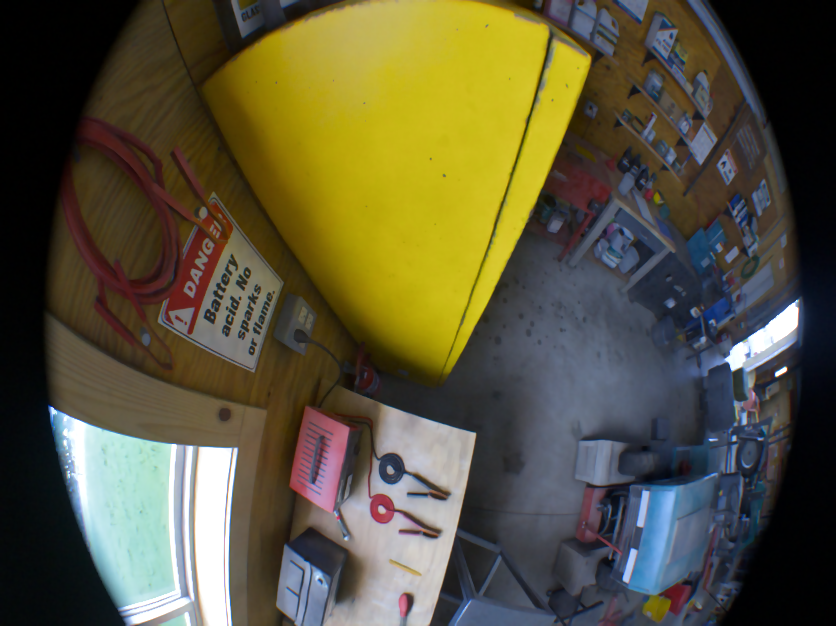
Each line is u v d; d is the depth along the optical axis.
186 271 0.207
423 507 0.640
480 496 1.381
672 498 0.451
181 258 0.162
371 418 0.728
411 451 0.698
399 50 0.127
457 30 0.105
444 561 0.576
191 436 0.219
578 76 0.099
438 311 0.529
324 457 0.549
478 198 0.243
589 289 1.892
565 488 1.356
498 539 1.269
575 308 1.825
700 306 1.159
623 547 0.625
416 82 0.150
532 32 0.088
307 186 0.289
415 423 0.726
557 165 1.221
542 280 1.904
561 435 1.492
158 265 0.129
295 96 0.166
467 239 0.307
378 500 0.639
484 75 0.131
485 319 1.784
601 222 1.396
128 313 0.099
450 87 0.148
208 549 0.242
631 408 1.511
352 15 0.100
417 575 0.556
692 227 1.118
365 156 0.232
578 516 1.264
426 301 0.504
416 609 0.509
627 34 0.452
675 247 1.109
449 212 0.276
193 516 0.263
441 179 0.237
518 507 1.340
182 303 0.207
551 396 1.591
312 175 0.269
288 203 0.330
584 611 0.662
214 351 0.293
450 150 0.203
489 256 0.326
